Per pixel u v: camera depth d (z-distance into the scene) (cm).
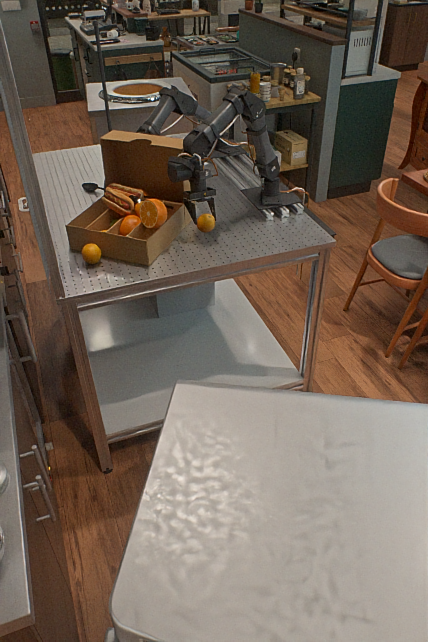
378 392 251.3
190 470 102.7
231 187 222.6
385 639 78.5
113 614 82.0
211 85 391.7
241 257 177.8
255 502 97.0
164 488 99.6
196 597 83.8
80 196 218.1
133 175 202.0
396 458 104.2
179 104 213.2
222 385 121.4
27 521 116.1
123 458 223.5
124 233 180.0
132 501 207.2
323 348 277.0
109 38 476.4
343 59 353.1
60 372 266.0
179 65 448.8
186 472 102.4
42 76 613.9
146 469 218.9
